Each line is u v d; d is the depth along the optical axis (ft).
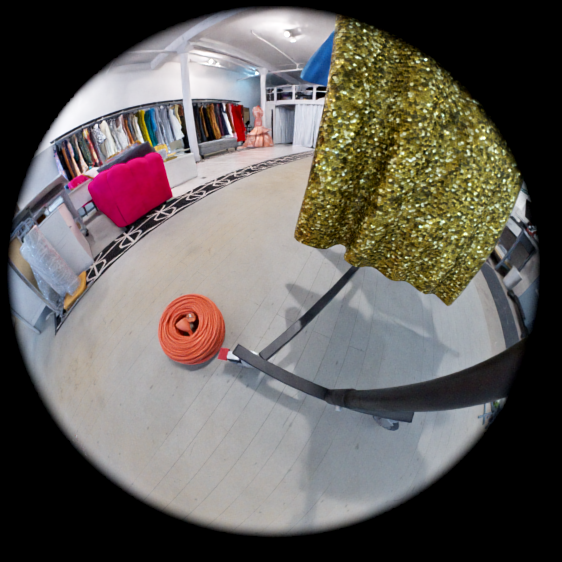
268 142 16.231
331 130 0.684
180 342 1.534
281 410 1.326
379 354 1.677
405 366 1.495
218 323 1.772
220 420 1.211
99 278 2.491
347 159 0.796
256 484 0.672
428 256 0.884
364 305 2.197
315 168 0.931
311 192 1.067
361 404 0.519
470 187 0.391
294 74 12.811
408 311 2.063
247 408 1.334
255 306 2.221
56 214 1.329
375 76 0.331
